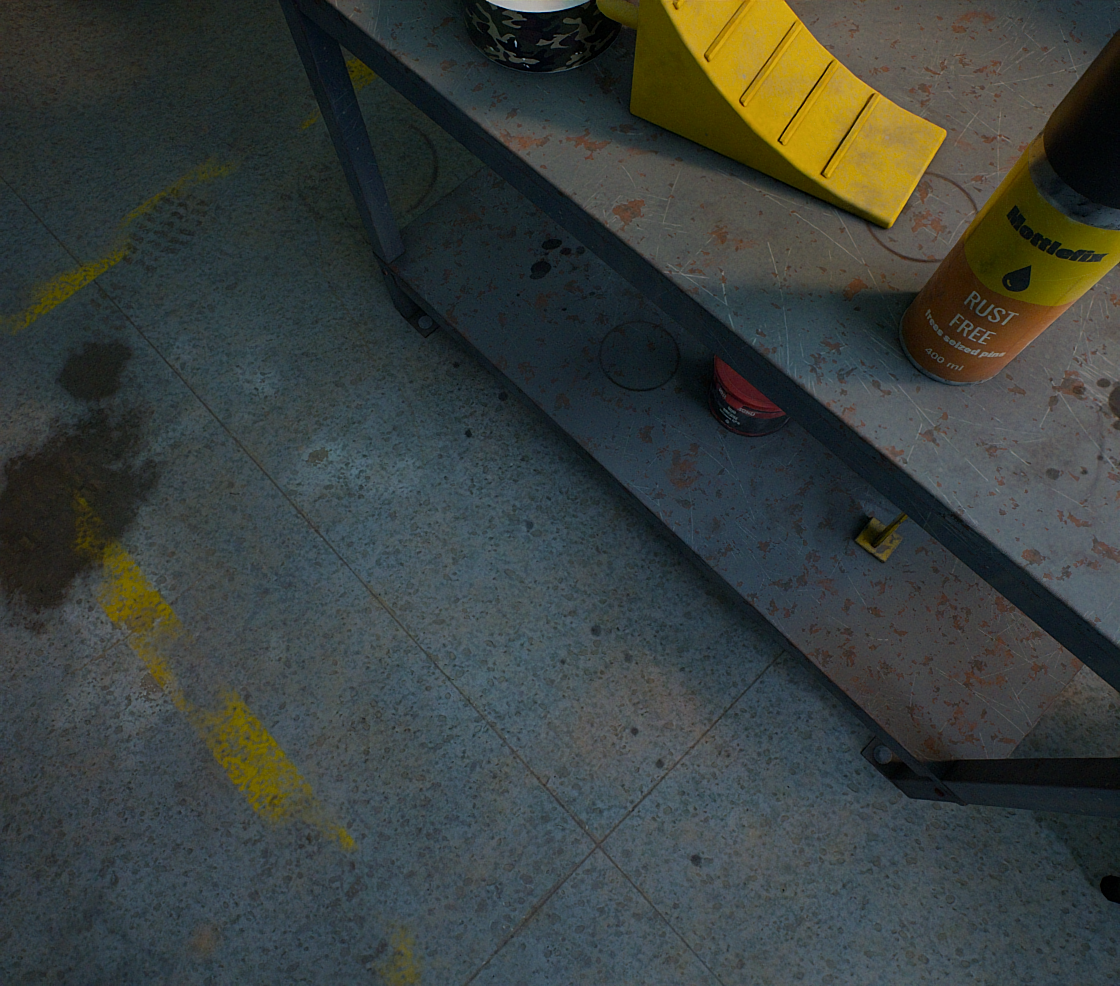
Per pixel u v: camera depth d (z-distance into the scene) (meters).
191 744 0.908
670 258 0.492
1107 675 0.430
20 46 1.292
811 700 0.900
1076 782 0.551
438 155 1.184
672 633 0.931
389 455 1.020
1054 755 0.871
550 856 0.855
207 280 1.123
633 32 0.557
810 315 0.474
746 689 0.906
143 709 0.923
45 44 1.291
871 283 0.480
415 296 0.969
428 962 0.825
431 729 0.904
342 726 0.908
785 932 0.823
